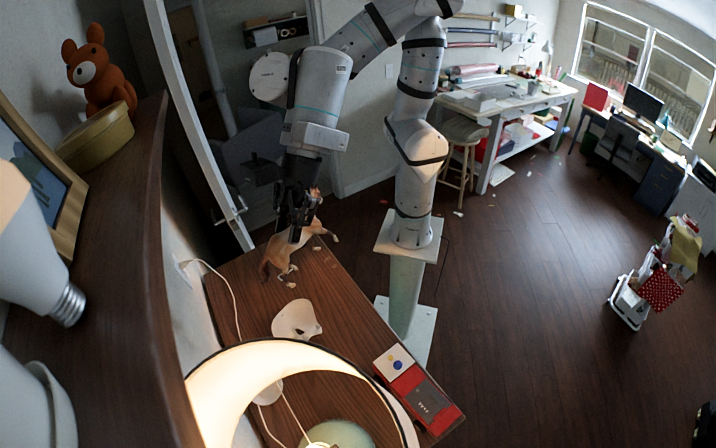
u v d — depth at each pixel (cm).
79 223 16.6
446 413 54.8
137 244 14.1
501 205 237.4
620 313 144.1
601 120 235.3
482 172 232.2
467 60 226.7
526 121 294.3
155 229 16.9
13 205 5.1
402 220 89.8
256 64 44.2
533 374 138.1
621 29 176.8
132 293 11.6
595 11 191.9
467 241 211.2
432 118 253.7
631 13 150.9
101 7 44.0
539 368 139.9
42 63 18.0
